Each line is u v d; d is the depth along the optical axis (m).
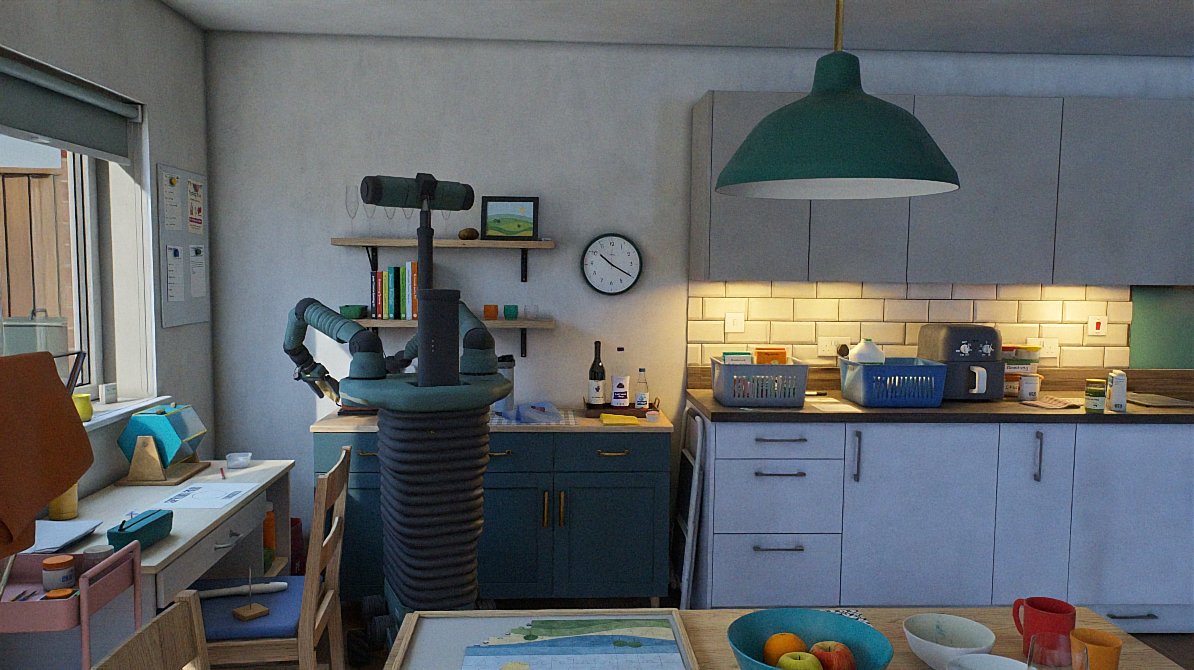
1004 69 3.883
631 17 3.376
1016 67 3.885
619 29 3.545
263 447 3.820
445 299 2.818
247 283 3.759
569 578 3.530
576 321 3.858
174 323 3.364
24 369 1.302
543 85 3.766
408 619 1.726
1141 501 3.449
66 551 2.203
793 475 3.324
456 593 2.840
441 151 3.763
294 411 3.815
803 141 1.181
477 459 2.862
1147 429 3.426
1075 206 3.553
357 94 3.722
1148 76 3.925
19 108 2.499
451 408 2.768
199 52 3.613
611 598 3.859
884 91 3.858
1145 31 3.521
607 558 3.533
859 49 3.824
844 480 3.369
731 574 3.372
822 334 3.923
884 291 3.924
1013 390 3.808
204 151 3.666
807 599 3.399
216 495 2.739
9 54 2.433
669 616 1.738
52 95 2.661
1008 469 3.405
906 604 3.425
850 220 3.502
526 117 3.773
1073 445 3.413
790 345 3.922
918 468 3.383
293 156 3.727
